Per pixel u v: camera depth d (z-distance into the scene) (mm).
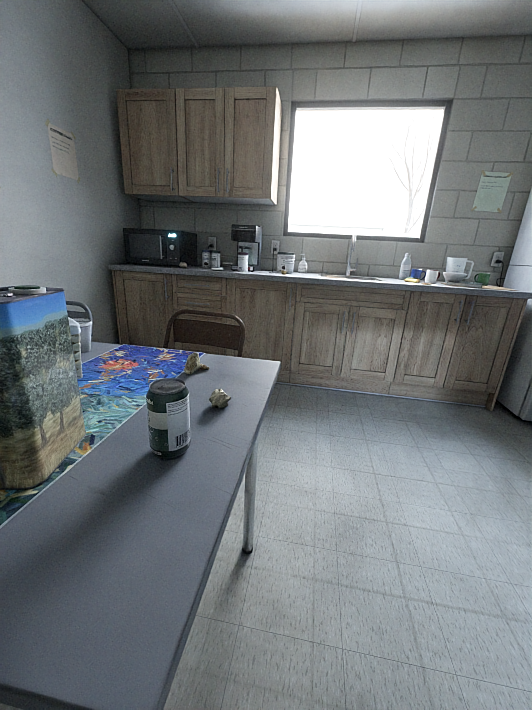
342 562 1111
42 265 1928
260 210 2708
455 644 891
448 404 2399
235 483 450
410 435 1944
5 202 1666
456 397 2405
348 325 2307
